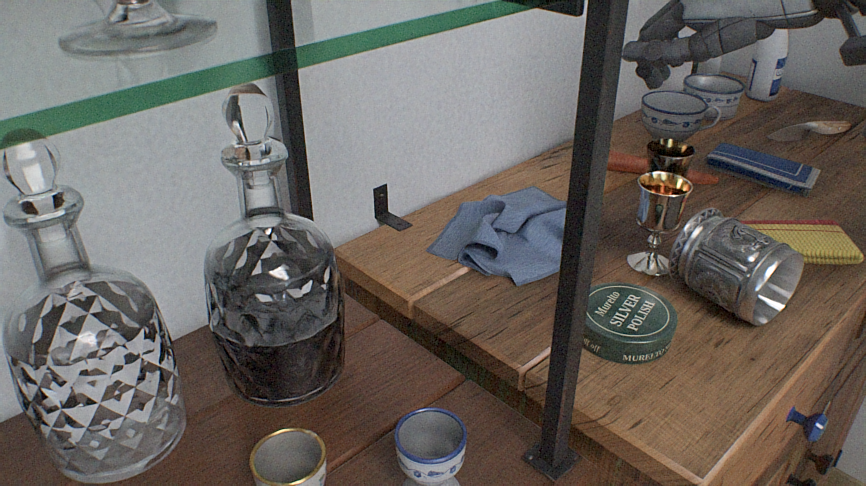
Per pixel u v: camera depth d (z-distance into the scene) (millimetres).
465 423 556
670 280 691
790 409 681
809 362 590
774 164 885
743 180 881
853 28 539
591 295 623
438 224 786
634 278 694
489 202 782
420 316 664
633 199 837
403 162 797
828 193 851
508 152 930
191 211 628
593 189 394
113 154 558
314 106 680
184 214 625
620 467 553
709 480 485
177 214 620
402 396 582
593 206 402
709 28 638
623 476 554
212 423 555
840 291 674
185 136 596
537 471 514
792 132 971
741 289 595
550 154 948
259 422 556
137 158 573
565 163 924
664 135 950
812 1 586
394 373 606
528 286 683
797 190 845
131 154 568
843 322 637
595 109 369
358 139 736
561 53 929
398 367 613
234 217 664
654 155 730
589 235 412
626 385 564
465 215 797
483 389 589
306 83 663
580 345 462
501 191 855
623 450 525
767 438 651
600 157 386
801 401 712
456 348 639
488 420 558
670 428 523
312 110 680
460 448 453
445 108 812
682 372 576
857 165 921
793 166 881
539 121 953
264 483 430
